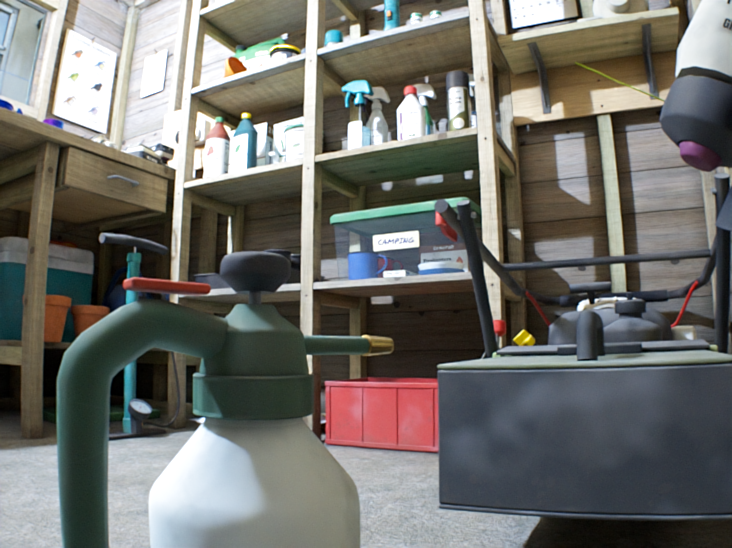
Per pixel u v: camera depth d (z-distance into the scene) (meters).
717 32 0.351
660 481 0.476
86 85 2.312
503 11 1.660
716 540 0.584
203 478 0.283
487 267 1.304
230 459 0.289
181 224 1.773
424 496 0.917
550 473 0.523
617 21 1.289
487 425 0.558
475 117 1.575
